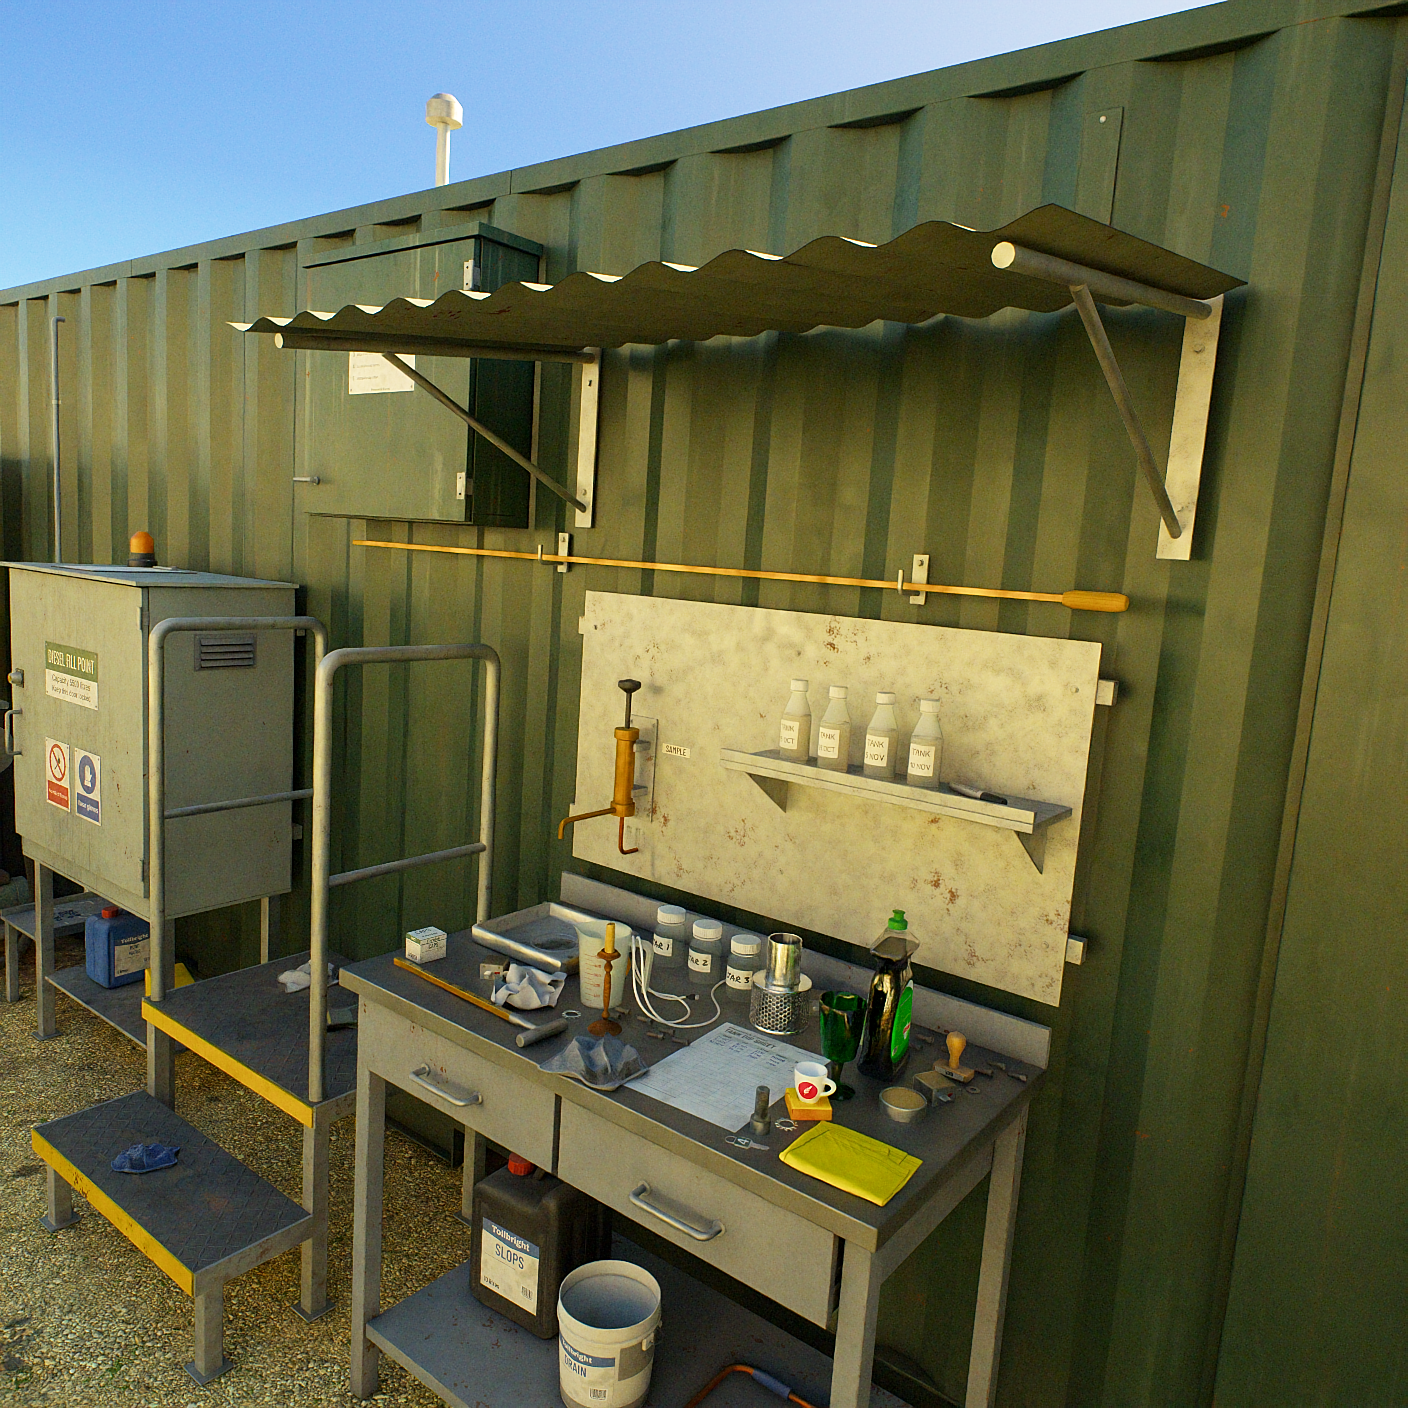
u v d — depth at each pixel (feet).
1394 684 4.982
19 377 14.334
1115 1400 6.038
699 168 7.188
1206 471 5.457
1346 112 4.980
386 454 8.582
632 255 7.733
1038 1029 5.918
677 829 7.554
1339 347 5.104
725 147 7.047
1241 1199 5.562
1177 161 5.503
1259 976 5.535
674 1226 4.966
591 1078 5.406
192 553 11.890
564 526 8.199
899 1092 5.431
